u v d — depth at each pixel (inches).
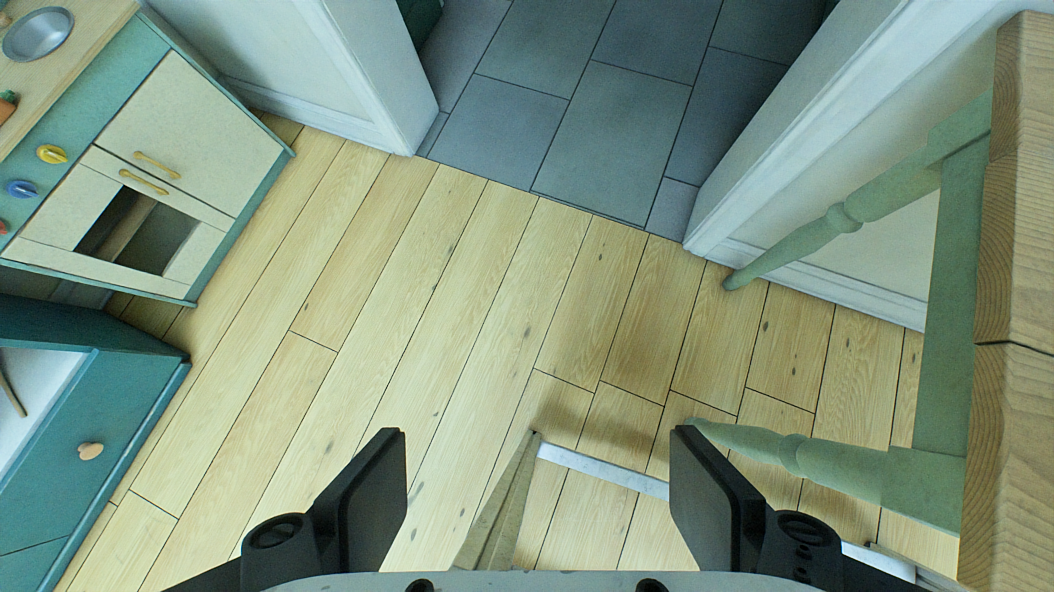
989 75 17.57
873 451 16.12
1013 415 10.32
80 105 30.42
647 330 41.86
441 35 57.00
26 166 28.80
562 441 38.97
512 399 40.52
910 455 13.93
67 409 33.67
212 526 38.55
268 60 42.65
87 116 31.03
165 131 36.47
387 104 42.06
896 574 29.53
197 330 45.11
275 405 41.88
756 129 31.38
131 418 39.34
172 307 46.22
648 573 2.20
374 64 38.08
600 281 43.87
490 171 49.25
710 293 42.65
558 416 39.73
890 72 18.43
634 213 46.19
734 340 40.95
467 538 10.99
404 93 44.17
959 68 17.79
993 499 9.91
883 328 40.36
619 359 41.11
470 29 57.00
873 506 35.56
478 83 53.77
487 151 50.21
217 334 44.80
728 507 3.23
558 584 2.11
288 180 50.79
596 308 42.94
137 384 38.73
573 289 43.78
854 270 36.09
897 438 37.14
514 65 54.37
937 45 16.64
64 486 35.55
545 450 33.84
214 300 46.16
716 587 2.08
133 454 40.56
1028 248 11.68
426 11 51.60
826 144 23.58
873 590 2.57
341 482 3.44
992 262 12.21
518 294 44.00
